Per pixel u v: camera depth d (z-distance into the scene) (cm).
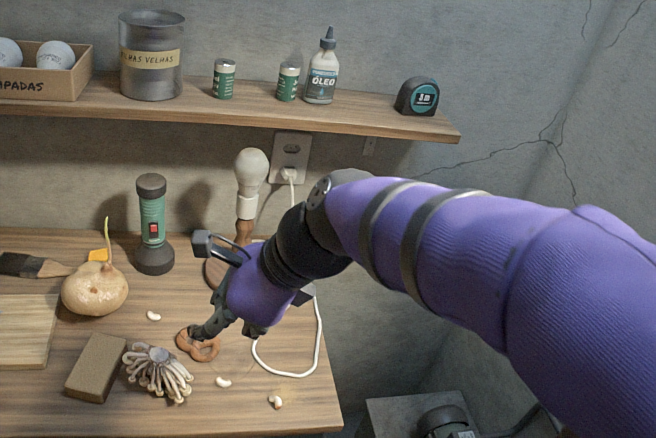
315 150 93.3
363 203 31.4
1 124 76.7
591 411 14.1
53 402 63.3
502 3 79.7
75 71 62.3
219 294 50.1
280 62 80.4
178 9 71.2
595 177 88.7
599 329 14.3
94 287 71.6
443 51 84.2
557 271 16.5
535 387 16.6
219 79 69.9
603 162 86.6
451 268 21.8
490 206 22.7
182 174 91.1
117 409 64.9
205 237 43.6
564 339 15.1
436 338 144.3
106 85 69.8
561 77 91.9
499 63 87.6
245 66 79.7
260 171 75.4
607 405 13.5
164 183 78.9
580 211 18.2
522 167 105.8
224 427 66.3
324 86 75.2
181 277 88.9
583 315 14.9
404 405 127.0
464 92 90.6
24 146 80.4
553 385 15.4
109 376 66.1
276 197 98.9
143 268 86.5
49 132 79.8
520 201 22.5
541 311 16.4
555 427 92.4
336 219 33.9
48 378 66.1
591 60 89.2
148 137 84.6
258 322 45.8
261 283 44.3
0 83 59.6
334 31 78.5
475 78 88.9
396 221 27.0
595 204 88.6
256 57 79.0
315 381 76.0
